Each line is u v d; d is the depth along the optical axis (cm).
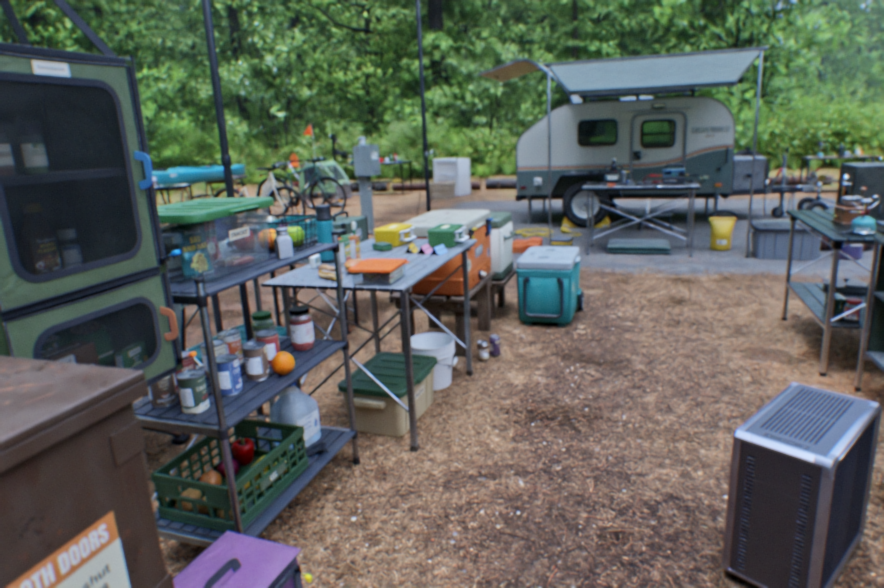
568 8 1708.4
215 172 1174.9
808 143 1286.4
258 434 236.0
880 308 268.0
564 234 739.0
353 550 188.5
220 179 1207.6
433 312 401.7
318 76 1754.7
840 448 147.2
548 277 385.4
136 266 135.7
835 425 158.7
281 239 190.9
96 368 83.0
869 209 309.0
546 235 737.8
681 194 759.8
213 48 226.1
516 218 893.5
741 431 157.9
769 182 1177.8
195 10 1720.5
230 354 185.4
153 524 86.2
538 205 1036.1
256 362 189.9
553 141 786.9
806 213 356.5
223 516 177.9
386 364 283.4
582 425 261.6
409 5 1611.3
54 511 71.3
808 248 541.3
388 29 1570.7
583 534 191.0
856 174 327.9
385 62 1693.9
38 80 111.4
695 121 727.5
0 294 106.4
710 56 551.7
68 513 73.1
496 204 1078.3
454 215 361.6
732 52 526.2
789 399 174.8
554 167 795.0
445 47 1536.0
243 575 139.4
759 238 551.7
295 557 147.0
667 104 732.5
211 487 173.1
